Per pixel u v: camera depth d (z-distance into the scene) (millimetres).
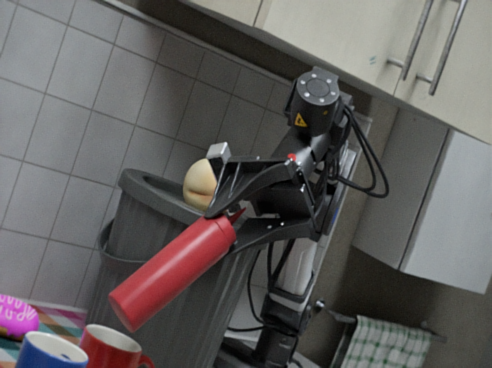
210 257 1438
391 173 2446
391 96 1948
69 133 1827
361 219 2476
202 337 1763
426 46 1942
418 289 2737
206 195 1745
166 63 1931
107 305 1760
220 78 2034
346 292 2526
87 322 1804
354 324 2463
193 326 1747
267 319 2040
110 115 1877
